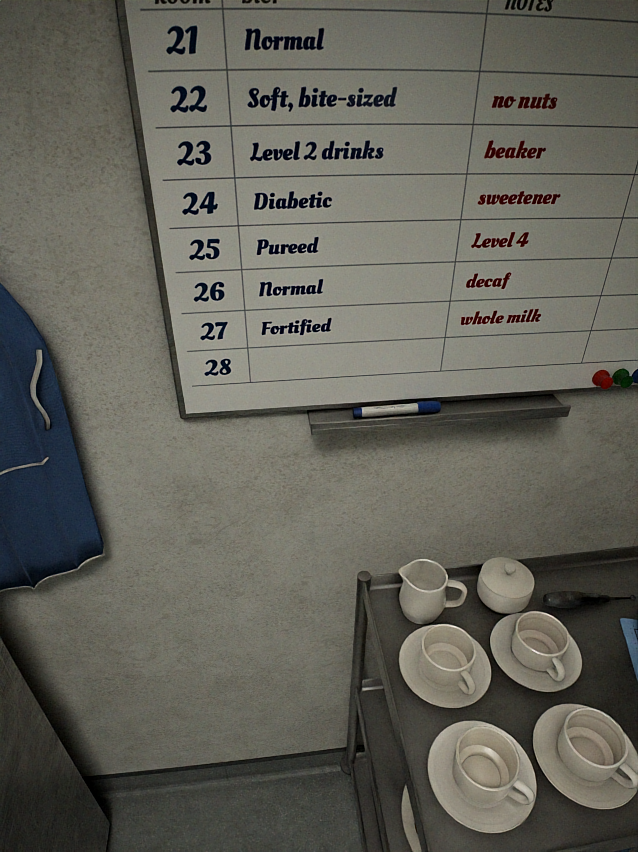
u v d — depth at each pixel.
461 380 0.826
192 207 0.641
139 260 0.681
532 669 0.853
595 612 0.949
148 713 1.253
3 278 0.670
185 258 0.673
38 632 1.048
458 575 1.014
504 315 0.773
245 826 1.394
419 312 0.754
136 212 0.648
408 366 0.801
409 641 0.887
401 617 0.945
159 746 1.344
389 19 0.559
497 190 0.674
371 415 0.806
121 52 0.557
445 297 0.747
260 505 0.933
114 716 1.244
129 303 0.710
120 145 0.606
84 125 0.590
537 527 1.056
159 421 0.815
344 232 0.680
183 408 0.793
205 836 1.373
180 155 0.608
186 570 1.000
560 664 0.801
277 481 0.908
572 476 0.990
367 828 1.253
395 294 0.735
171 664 1.156
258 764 1.460
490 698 0.820
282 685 1.252
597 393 0.890
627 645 0.891
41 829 0.971
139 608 1.043
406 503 0.974
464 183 0.664
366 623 1.049
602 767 0.673
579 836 0.663
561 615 0.945
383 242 0.693
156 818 1.406
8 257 0.657
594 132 0.647
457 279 0.734
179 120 0.588
